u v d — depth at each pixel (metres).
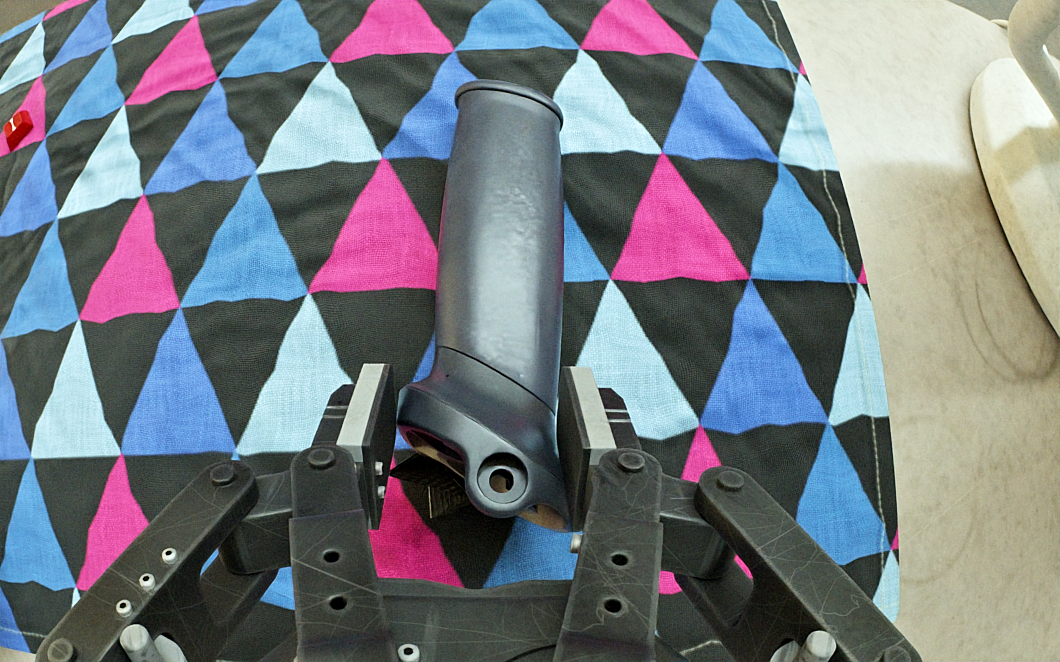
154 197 0.204
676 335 0.203
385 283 0.201
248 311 0.198
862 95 0.227
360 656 0.066
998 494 0.201
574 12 0.224
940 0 0.250
